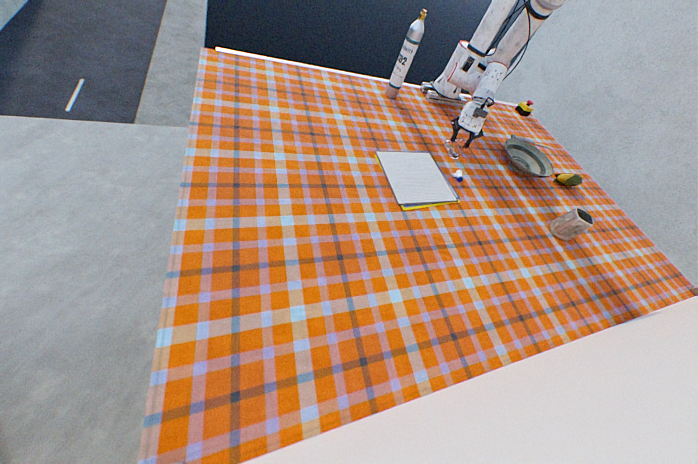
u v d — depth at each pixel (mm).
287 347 506
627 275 980
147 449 378
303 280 592
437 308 655
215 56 990
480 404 328
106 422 962
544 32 2083
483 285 742
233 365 465
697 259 1440
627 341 467
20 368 975
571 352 531
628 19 1628
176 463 370
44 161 1440
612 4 1693
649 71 1560
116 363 1061
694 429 140
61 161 1469
